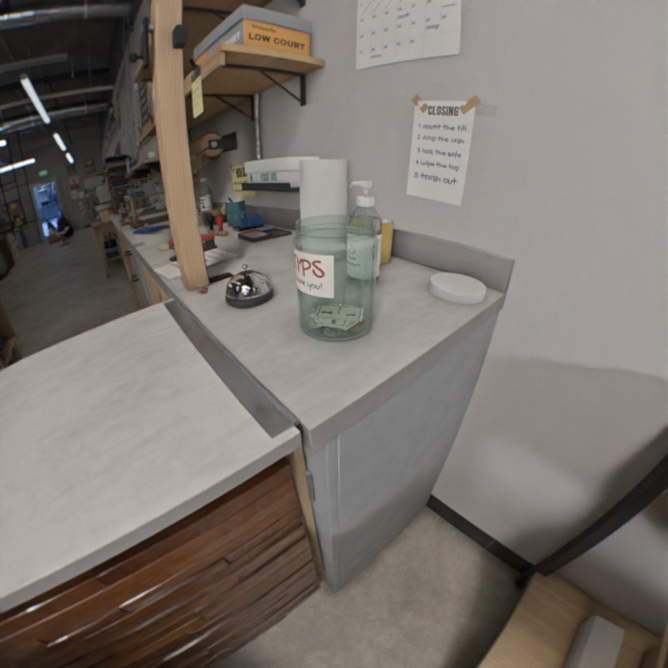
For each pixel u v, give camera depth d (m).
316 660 0.594
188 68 1.048
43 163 6.985
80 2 1.130
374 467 0.438
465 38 0.362
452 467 0.865
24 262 5.405
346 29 0.506
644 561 0.423
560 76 0.297
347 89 0.599
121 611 0.212
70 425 0.246
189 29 0.672
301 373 0.334
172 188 0.429
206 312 0.462
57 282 3.489
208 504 0.262
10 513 0.150
